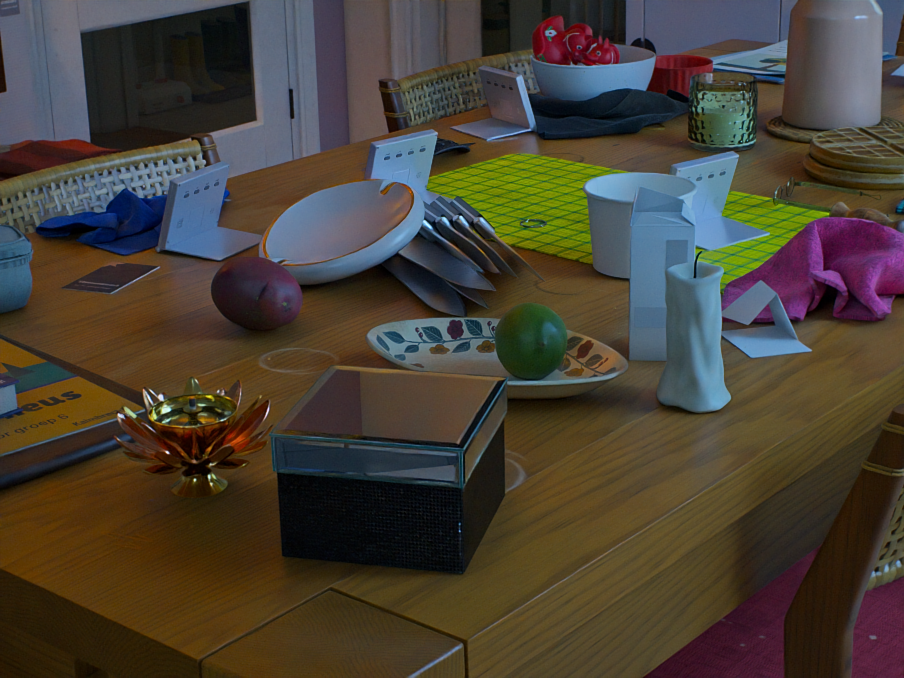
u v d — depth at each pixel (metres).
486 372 1.434
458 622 1.050
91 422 1.334
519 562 1.124
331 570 1.120
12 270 1.618
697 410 1.358
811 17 2.229
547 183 2.058
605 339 1.533
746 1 3.802
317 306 1.641
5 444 1.296
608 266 1.699
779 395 1.394
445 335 1.499
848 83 2.238
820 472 1.402
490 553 1.138
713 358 1.354
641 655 1.229
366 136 5.174
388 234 1.682
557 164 2.147
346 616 1.061
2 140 4.033
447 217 1.799
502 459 1.206
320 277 1.674
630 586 1.168
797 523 1.388
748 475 1.272
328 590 1.098
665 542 1.194
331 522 1.121
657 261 1.447
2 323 1.614
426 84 2.574
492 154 2.217
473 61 2.657
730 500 1.258
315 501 1.119
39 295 1.694
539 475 1.255
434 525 1.103
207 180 1.832
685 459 1.277
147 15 4.468
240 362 1.498
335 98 5.131
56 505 1.225
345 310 1.627
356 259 1.669
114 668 1.077
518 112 2.332
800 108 2.271
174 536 1.173
